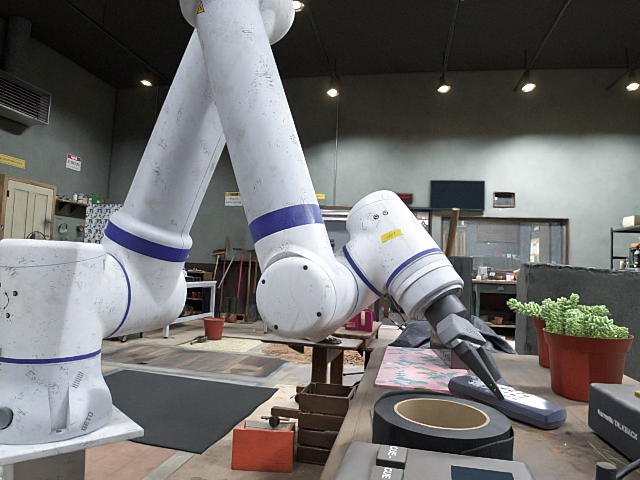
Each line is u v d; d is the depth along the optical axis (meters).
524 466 0.290
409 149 7.484
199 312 7.697
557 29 5.912
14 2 5.673
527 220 7.297
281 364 4.395
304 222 0.538
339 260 0.652
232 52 0.572
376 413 0.366
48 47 6.949
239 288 7.919
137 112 8.603
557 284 3.535
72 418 0.599
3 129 6.210
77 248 0.629
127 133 8.616
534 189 7.035
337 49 6.870
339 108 7.779
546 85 7.100
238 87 0.564
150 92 8.576
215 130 0.773
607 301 3.474
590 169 6.879
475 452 0.316
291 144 0.566
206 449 2.294
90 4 5.749
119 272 0.723
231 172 8.107
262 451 2.088
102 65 7.668
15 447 0.553
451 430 0.334
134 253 0.749
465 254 10.576
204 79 0.742
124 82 8.422
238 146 0.561
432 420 0.412
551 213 6.958
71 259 0.621
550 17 5.638
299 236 0.531
